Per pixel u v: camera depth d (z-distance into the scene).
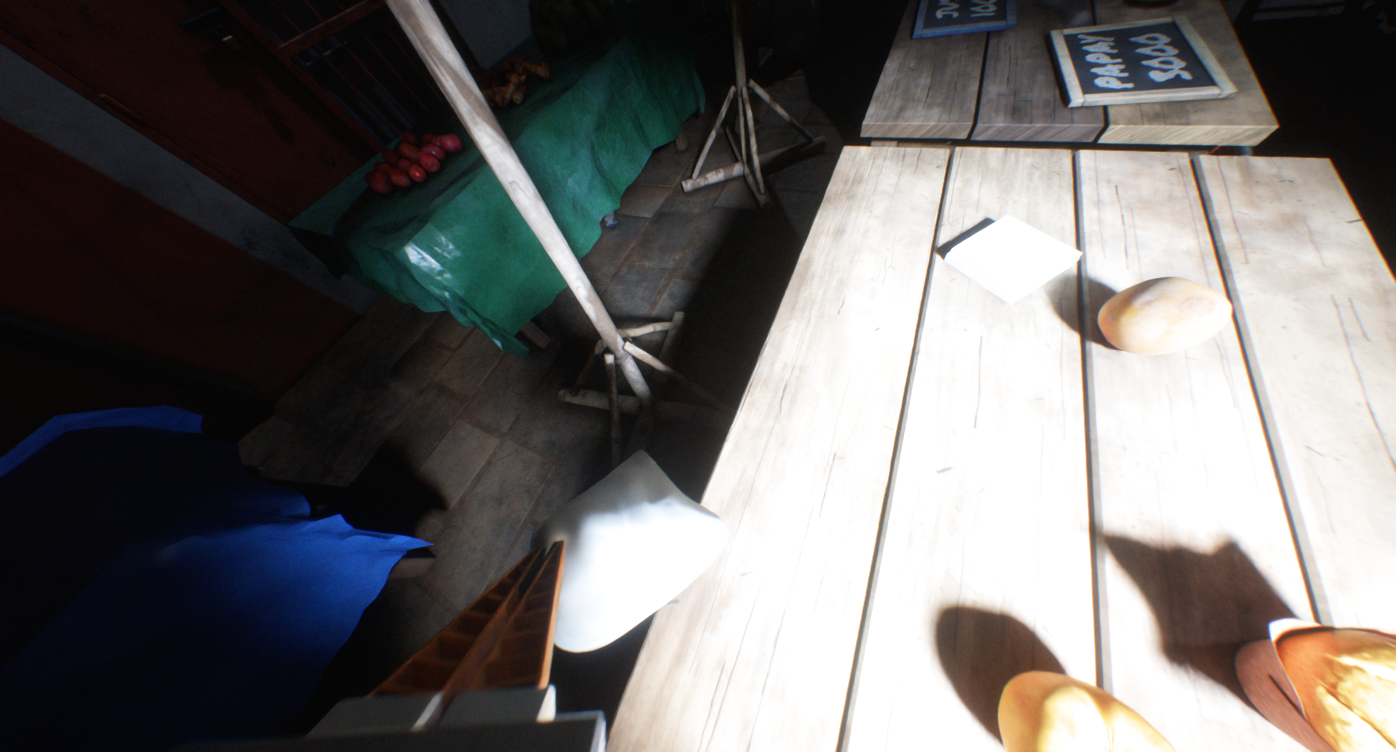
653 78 1.543
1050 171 0.445
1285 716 0.185
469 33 2.020
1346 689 0.167
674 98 1.718
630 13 1.532
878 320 0.389
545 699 0.097
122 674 0.573
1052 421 0.303
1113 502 0.267
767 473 0.332
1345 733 0.164
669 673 0.272
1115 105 0.465
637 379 1.013
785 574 0.288
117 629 0.562
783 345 0.399
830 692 0.248
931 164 0.498
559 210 1.245
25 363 1.175
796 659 0.260
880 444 0.324
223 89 1.371
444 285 0.986
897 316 0.387
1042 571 0.256
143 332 1.325
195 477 0.749
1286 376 0.284
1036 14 0.619
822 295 0.423
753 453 0.344
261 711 0.750
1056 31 0.565
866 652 0.254
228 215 1.436
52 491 0.677
